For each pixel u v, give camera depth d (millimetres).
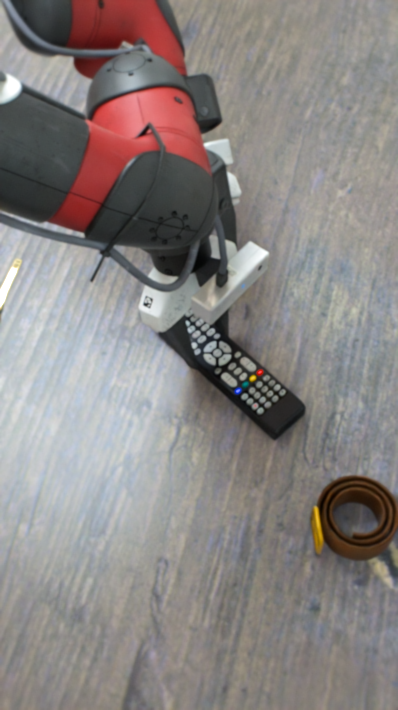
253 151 1189
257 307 1060
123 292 1075
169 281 897
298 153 1186
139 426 981
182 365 1021
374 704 829
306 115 1222
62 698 836
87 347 1035
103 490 943
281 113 1225
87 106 774
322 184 1157
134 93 741
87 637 865
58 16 874
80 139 624
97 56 913
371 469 950
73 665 851
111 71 761
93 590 888
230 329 1045
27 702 835
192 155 698
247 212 1135
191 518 925
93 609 879
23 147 605
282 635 862
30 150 608
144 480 948
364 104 1231
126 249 1108
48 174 620
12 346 1038
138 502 936
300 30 1312
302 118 1219
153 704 832
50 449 969
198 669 847
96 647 860
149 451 966
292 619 870
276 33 1309
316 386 1003
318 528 881
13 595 887
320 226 1122
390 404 990
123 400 998
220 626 868
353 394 997
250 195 1150
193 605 879
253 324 1048
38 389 1008
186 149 696
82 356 1029
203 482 946
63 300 1070
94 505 935
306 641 859
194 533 917
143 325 1050
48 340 1041
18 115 602
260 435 973
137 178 649
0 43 1309
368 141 1195
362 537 882
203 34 1311
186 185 677
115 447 969
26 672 849
